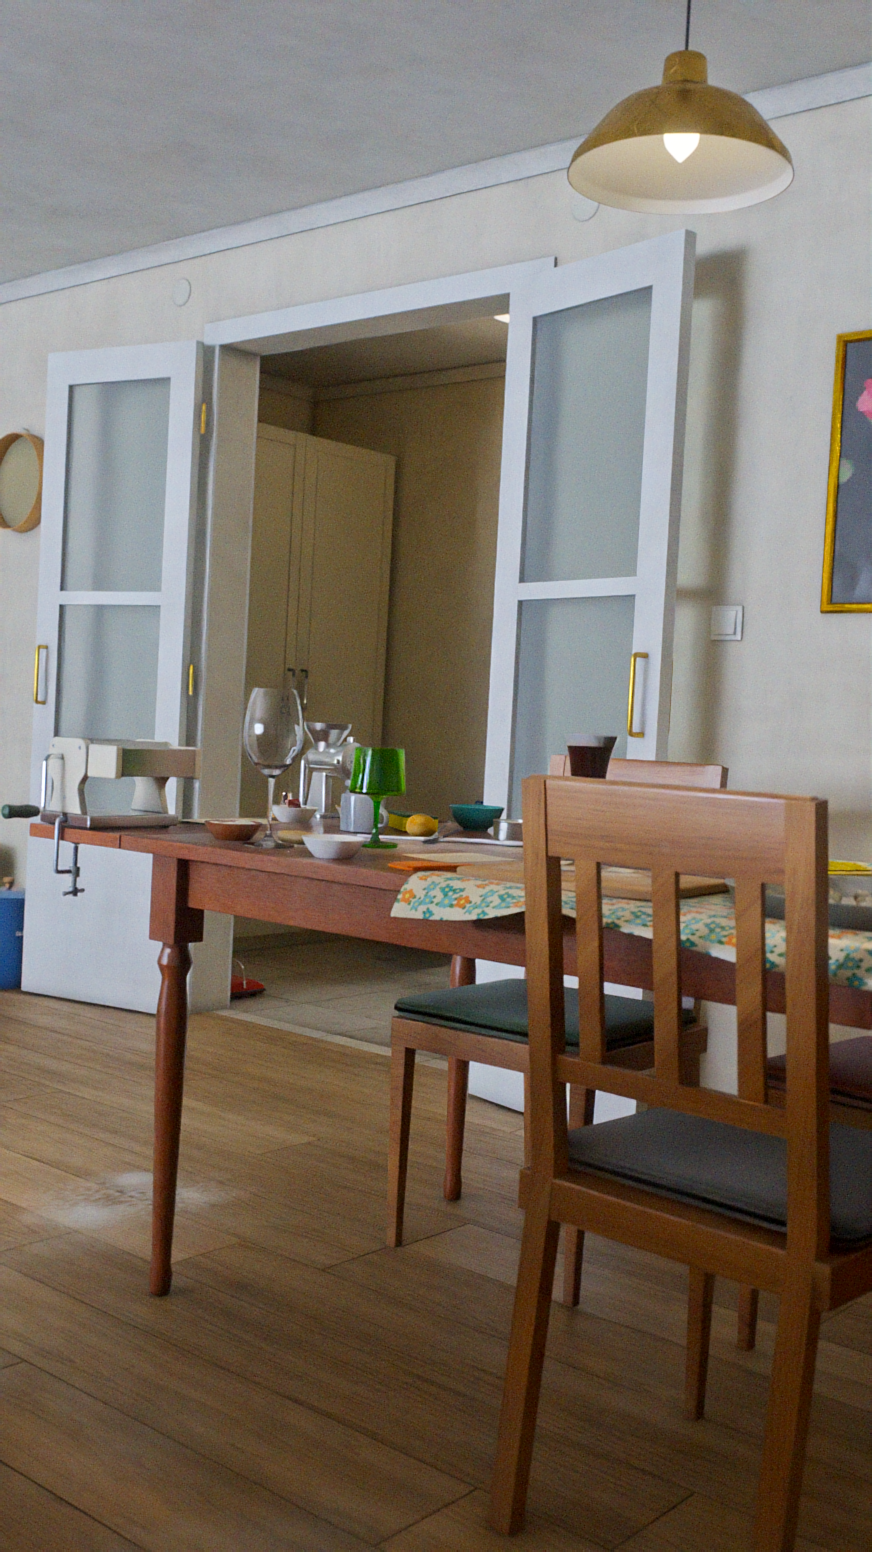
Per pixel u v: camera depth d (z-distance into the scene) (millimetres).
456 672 6341
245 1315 2418
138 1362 2225
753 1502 1911
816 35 3158
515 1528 1810
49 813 2578
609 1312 2507
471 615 6291
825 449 3385
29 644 5333
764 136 2169
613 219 3755
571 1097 2517
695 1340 2130
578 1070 1788
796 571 3428
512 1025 2585
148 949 4719
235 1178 3120
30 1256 2625
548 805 1766
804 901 1543
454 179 4049
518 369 3807
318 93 3584
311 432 6897
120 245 4854
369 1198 3036
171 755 2556
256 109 3698
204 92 3612
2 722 5436
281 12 3178
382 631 6518
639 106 2189
